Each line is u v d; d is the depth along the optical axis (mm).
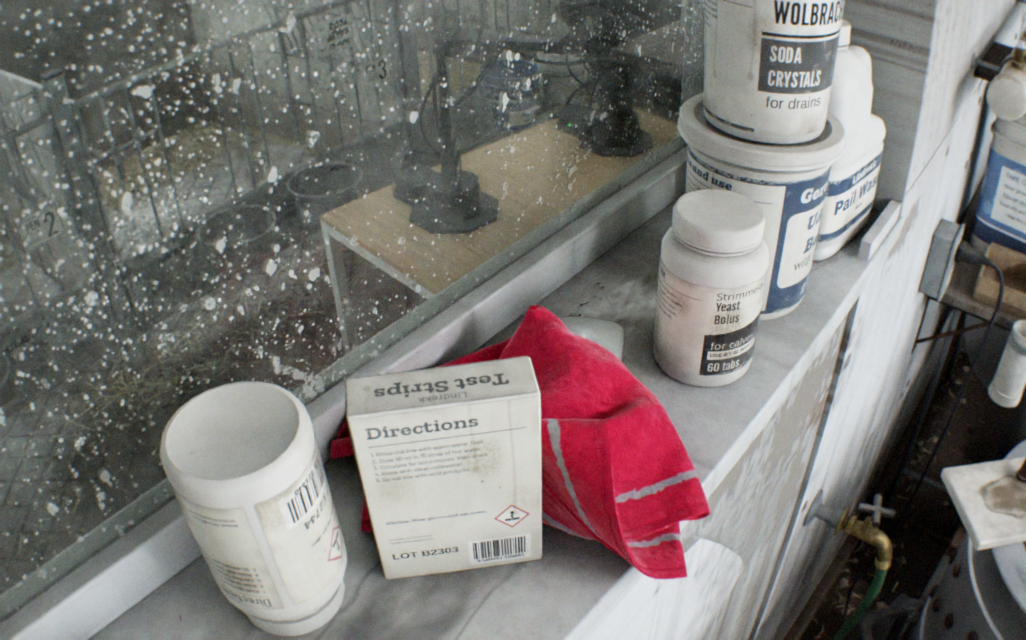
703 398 660
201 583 528
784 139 637
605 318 753
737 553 860
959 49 933
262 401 449
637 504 558
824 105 633
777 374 678
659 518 549
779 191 655
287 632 489
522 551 531
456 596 519
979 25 1043
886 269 929
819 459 1018
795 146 646
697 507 549
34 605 454
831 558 1809
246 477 400
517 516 509
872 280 873
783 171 643
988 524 984
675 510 551
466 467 476
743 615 1094
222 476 403
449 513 498
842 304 756
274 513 416
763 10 573
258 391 456
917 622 1281
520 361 472
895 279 1017
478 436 462
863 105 729
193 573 535
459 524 505
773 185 652
